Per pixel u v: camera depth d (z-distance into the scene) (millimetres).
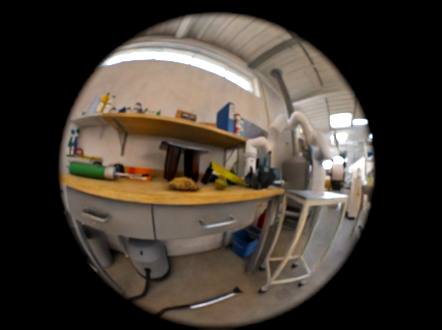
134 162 636
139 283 229
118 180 278
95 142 395
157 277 354
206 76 914
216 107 993
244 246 837
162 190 282
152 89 638
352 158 2567
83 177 128
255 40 622
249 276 534
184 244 831
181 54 896
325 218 1267
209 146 964
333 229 720
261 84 1510
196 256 830
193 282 455
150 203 245
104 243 275
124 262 354
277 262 644
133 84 510
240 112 1166
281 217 606
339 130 1959
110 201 174
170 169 505
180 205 290
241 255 848
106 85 293
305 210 324
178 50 761
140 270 309
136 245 378
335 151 4265
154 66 571
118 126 410
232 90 1111
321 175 385
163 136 744
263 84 1574
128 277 219
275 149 1573
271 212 581
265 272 544
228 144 891
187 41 623
